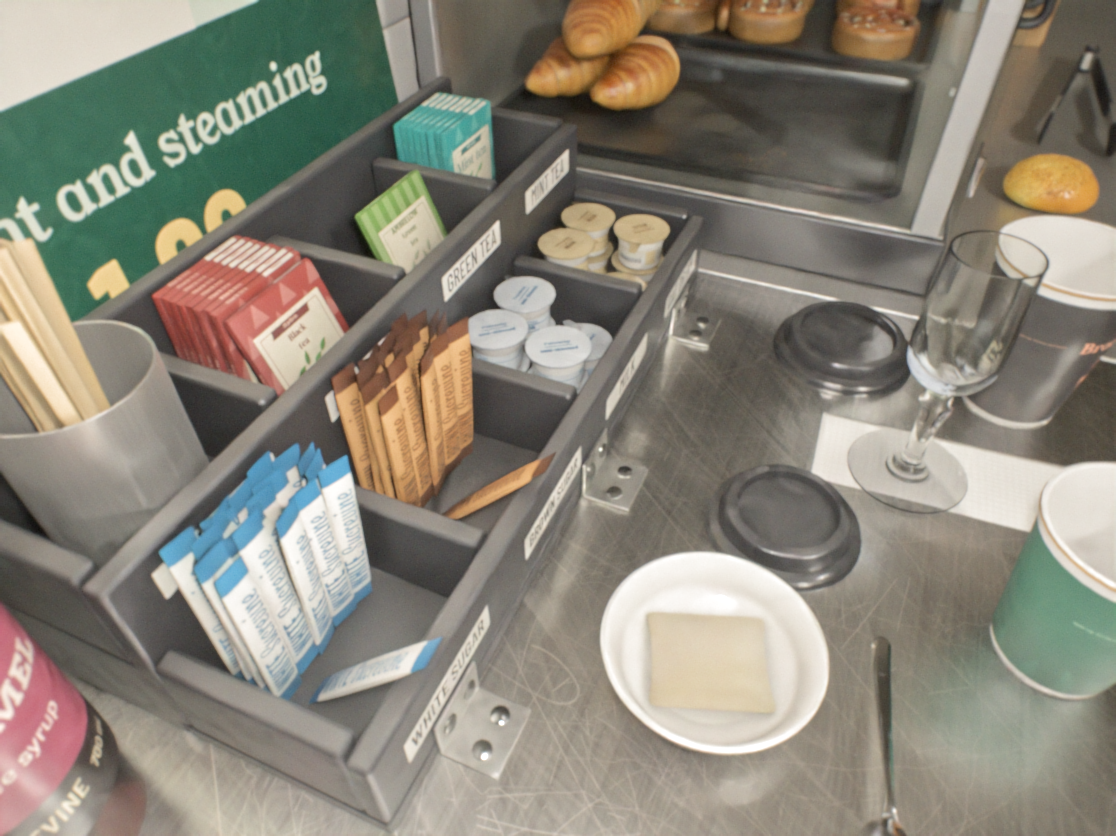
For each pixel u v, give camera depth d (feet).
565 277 1.716
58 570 0.943
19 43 1.211
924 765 1.149
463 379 1.396
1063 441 1.629
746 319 1.948
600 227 1.862
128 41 1.370
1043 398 1.594
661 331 1.801
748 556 1.386
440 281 1.477
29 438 0.938
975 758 1.156
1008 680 1.245
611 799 1.119
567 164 1.896
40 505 1.029
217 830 1.093
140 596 0.985
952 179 1.799
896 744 1.172
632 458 1.605
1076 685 1.190
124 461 1.016
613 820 1.098
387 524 1.239
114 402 1.200
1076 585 1.067
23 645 0.857
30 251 0.938
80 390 1.061
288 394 1.186
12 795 0.842
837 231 1.990
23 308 0.934
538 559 1.379
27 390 1.005
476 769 1.143
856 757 1.159
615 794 1.123
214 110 1.564
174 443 1.085
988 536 1.452
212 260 1.349
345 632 1.274
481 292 1.654
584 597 1.364
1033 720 1.197
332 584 1.188
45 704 0.873
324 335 1.400
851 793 1.121
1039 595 1.142
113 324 1.102
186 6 1.459
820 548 1.362
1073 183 2.246
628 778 1.140
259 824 1.098
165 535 0.999
